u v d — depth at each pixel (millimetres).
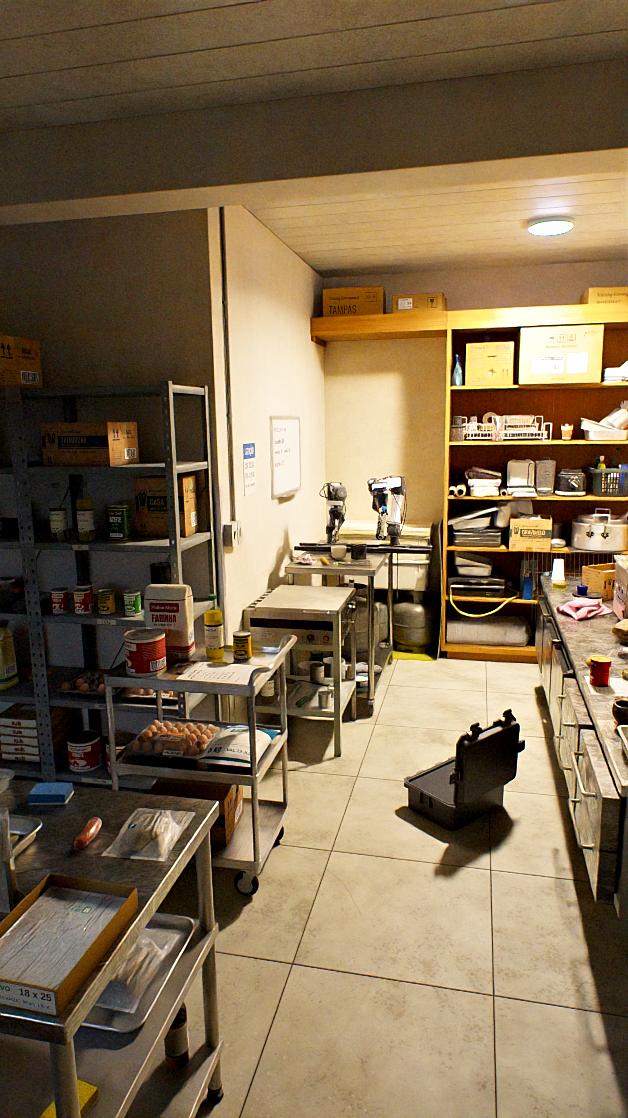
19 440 3134
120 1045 1491
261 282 4019
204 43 2106
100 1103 1364
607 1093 1926
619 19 2013
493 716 4385
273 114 2493
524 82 2305
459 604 5789
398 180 2548
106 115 2586
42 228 3405
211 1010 1864
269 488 4288
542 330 4797
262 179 2543
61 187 2711
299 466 4945
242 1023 2169
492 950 2455
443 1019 2173
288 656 4809
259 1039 2112
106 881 1487
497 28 2050
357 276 5493
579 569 5290
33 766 3511
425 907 2674
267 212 3805
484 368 4973
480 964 2390
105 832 1666
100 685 3377
